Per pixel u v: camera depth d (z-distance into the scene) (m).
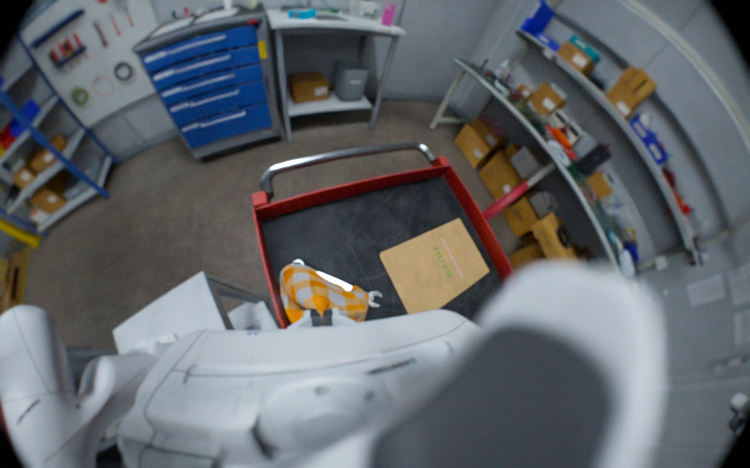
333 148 1.499
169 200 1.020
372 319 0.299
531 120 0.954
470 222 0.425
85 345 0.457
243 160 1.278
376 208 0.380
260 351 0.088
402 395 0.063
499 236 1.550
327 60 1.347
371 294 0.309
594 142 0.996
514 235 1.610
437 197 0.429
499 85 1.086
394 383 0.070
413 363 0.087
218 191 1.141
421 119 1.975
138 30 0.375
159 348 0.259
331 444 0.061
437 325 0.119
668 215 0.566
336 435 0.061
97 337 0.533
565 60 0.771
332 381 0.060
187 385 0.054
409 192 0.415
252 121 1.085
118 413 0.103
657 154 0.472
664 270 0.631
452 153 1.841
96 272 0.664
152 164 1.072
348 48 1.304
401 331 0.114
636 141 0.585
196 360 0.070
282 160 1.350
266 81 0.862
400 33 0.886
